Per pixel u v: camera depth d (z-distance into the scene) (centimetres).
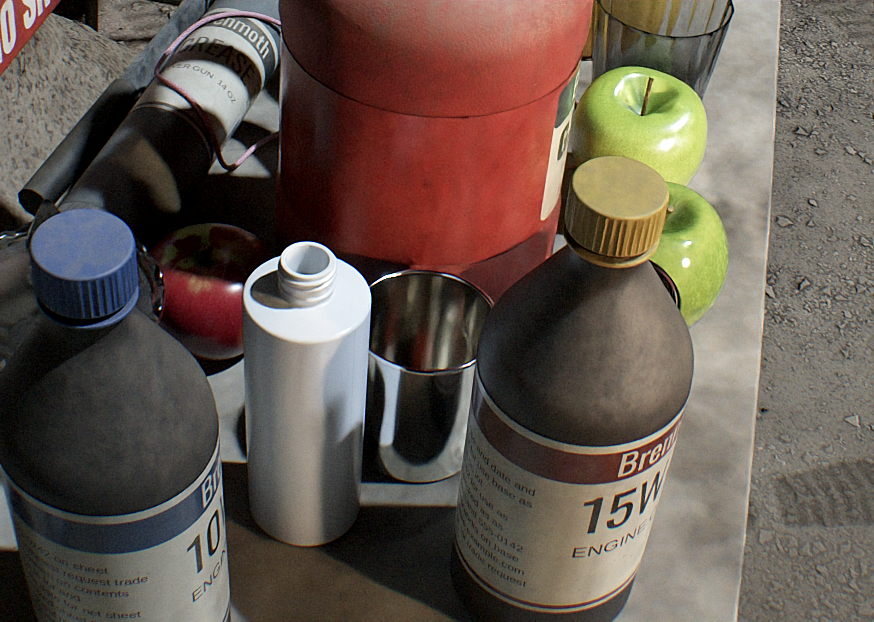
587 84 96.8
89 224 45.9
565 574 56.2
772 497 169.2
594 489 53.2
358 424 60.3
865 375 188.2
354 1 64.0
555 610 57.7
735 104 96.4
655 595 62.6
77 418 45.8
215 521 51.4
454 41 63.4
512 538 55.7
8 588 58.7
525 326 52.4
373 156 67.0
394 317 69.1
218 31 87.5
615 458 52.3
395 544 63.9
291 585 61.2
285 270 56.0
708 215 74.9
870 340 194.1
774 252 208.5
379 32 63.5
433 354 70.9
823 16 266.0
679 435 71.3
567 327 51.3
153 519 47.5
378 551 63.4
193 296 69.4
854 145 232.6
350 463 61.1
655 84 84.6
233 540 63.0
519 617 58.3
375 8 63.6
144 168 76.5
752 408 73.2
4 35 73.8
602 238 49.7
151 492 46.8
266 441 59.4
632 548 57.2
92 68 185.2
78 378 45.7
